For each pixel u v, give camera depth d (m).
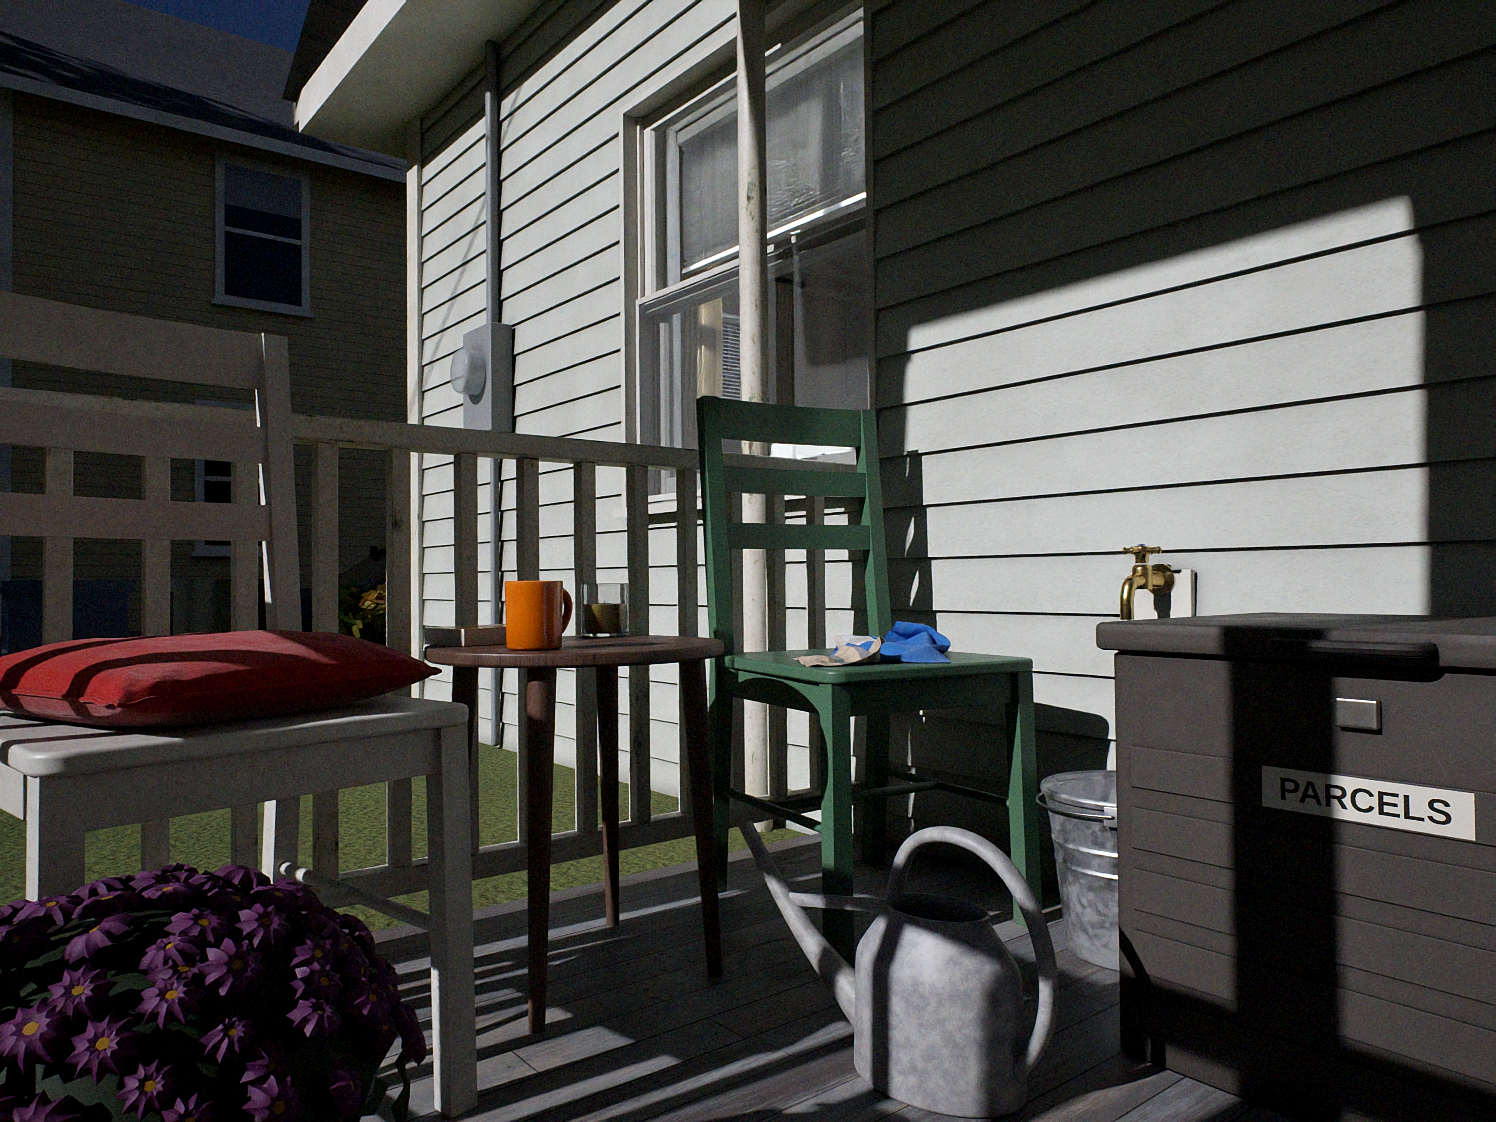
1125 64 1.846
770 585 2.213
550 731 1.370
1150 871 1.235
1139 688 1.248
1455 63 1.448
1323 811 1.079
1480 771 0.973
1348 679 1.064
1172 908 1.210
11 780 0.954
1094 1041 1.299
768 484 2.018
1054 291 1.956
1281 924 1.113
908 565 2.251
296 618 1.420
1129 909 1.257
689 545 2.061
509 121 3.819
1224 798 1.162
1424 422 1.471
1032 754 1.744
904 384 2.256
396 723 1.084
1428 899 1.004
